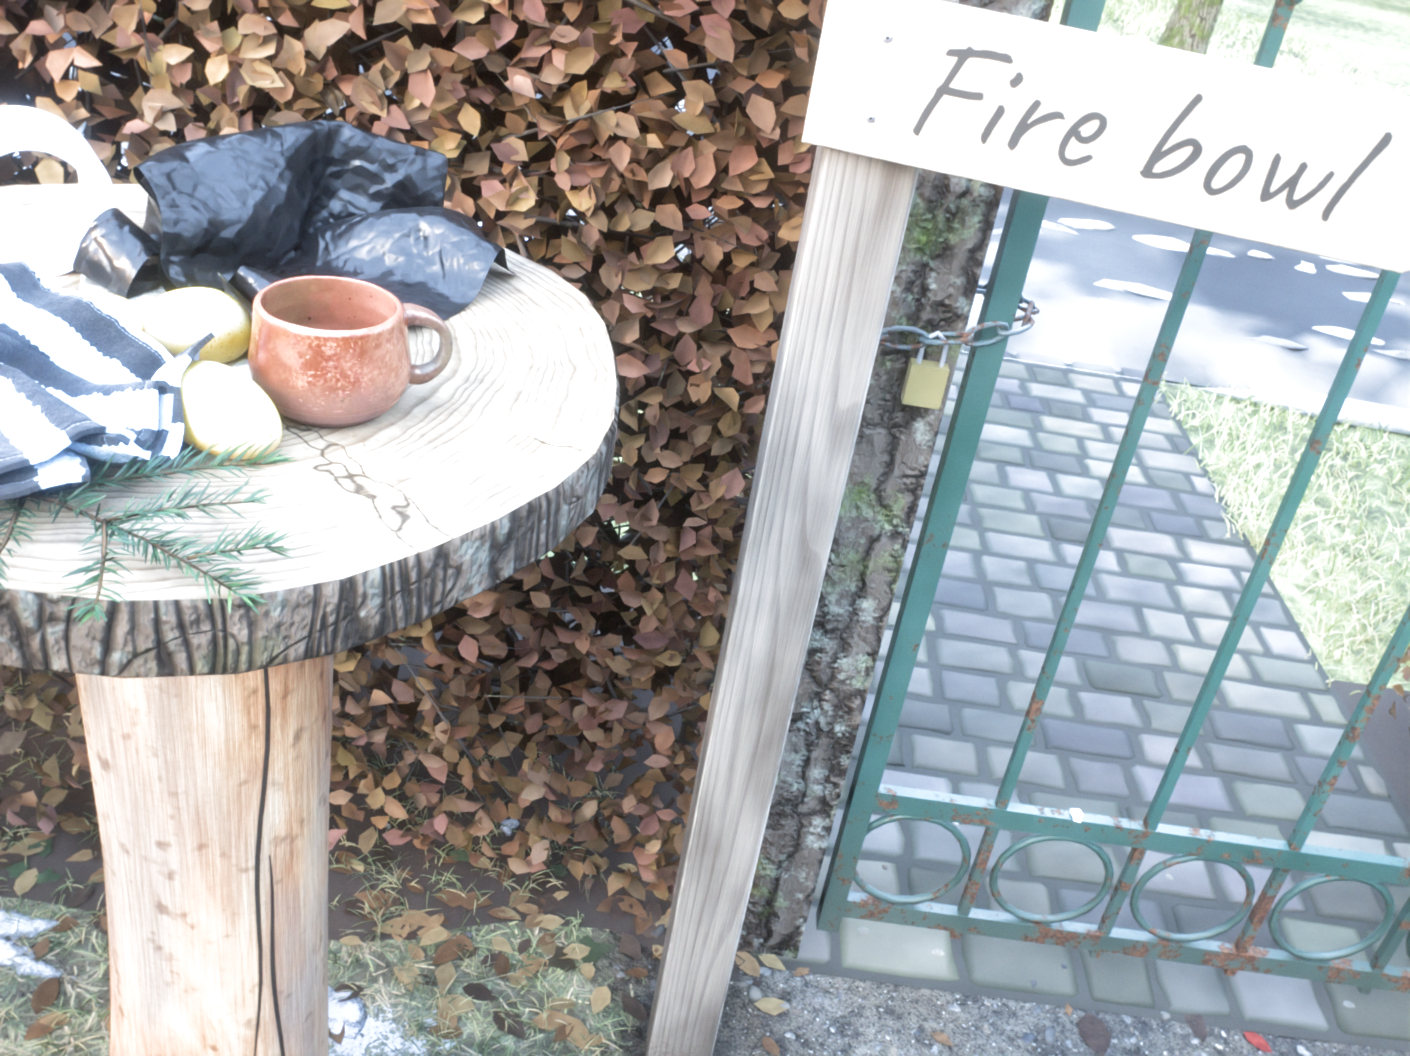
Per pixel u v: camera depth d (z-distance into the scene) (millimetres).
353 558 720
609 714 1734
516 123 1385
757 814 1435
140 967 1119
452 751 1796
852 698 1628
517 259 1124
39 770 1757
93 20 1321
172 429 752
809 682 1617
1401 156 969
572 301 1067
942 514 1508
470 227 1073
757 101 1357
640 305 1472
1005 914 1863
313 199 1048
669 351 1566
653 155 1473
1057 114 1002
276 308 842
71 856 1818
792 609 1296
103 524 683
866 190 1081
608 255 1450
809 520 1244
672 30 1676
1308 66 9561
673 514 2048
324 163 1046
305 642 708
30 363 773
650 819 1819
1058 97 996
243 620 681
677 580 1670
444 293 1027
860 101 1026
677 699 1792
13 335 783
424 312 844
